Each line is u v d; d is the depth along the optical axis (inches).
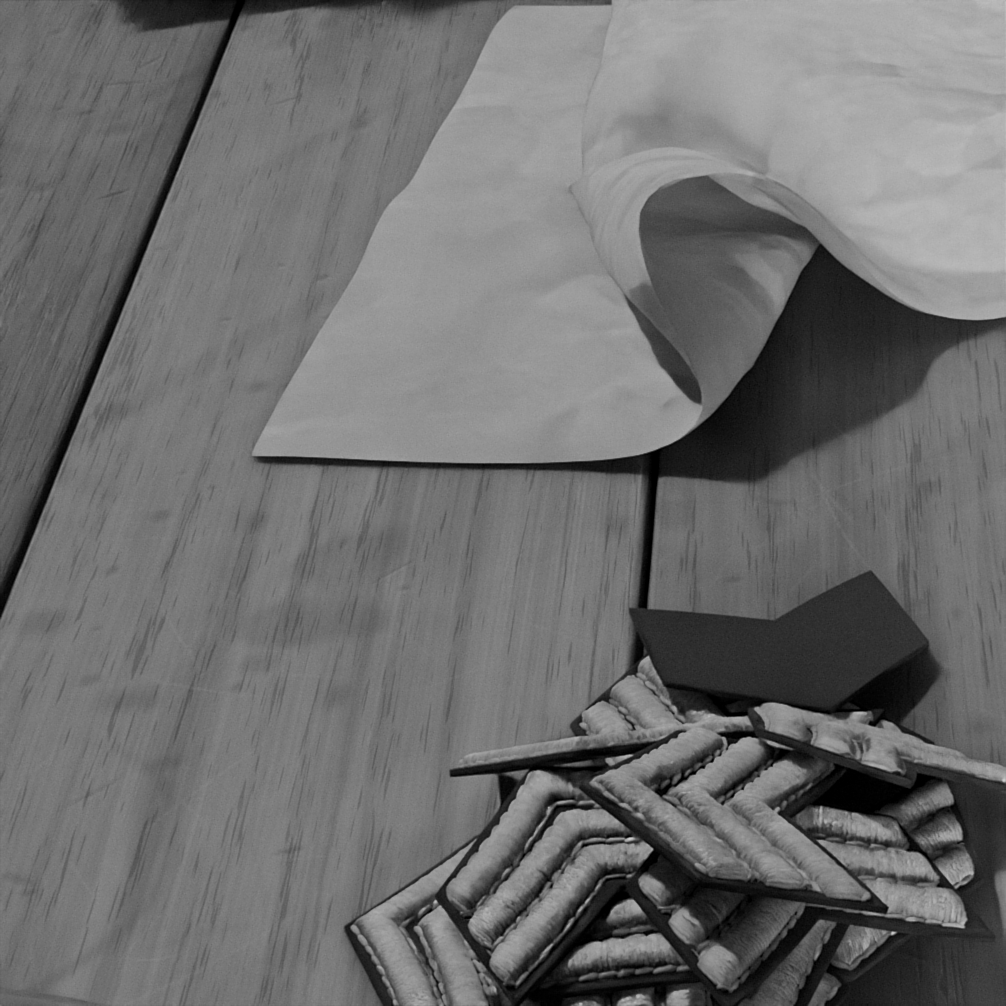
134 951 16.59
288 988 16.12
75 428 22.04
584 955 14.84
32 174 25.65
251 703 18.44
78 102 26.81
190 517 20.43
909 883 14.91
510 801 15.82
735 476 19.77
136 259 24.06
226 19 27.94
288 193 24.51
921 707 17.34
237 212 24.36
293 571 19.64
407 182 24.33
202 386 21.97
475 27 26.81
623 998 14.72
